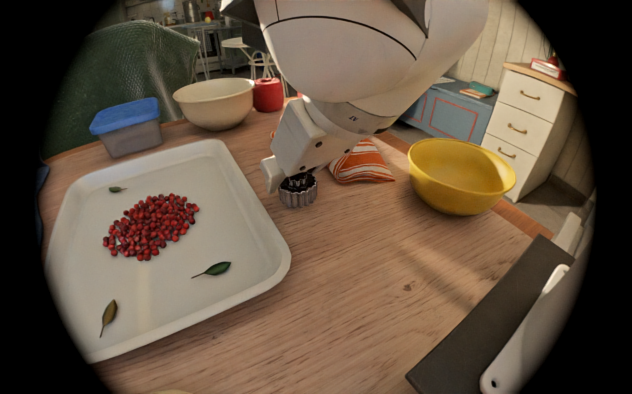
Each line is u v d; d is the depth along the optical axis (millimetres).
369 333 179
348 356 167
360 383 153
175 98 417
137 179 346
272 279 193
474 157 302
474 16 97
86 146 457
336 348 172
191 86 493
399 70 96
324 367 162
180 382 151
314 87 98
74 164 398
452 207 247
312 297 204
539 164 1257
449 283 210
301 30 82
